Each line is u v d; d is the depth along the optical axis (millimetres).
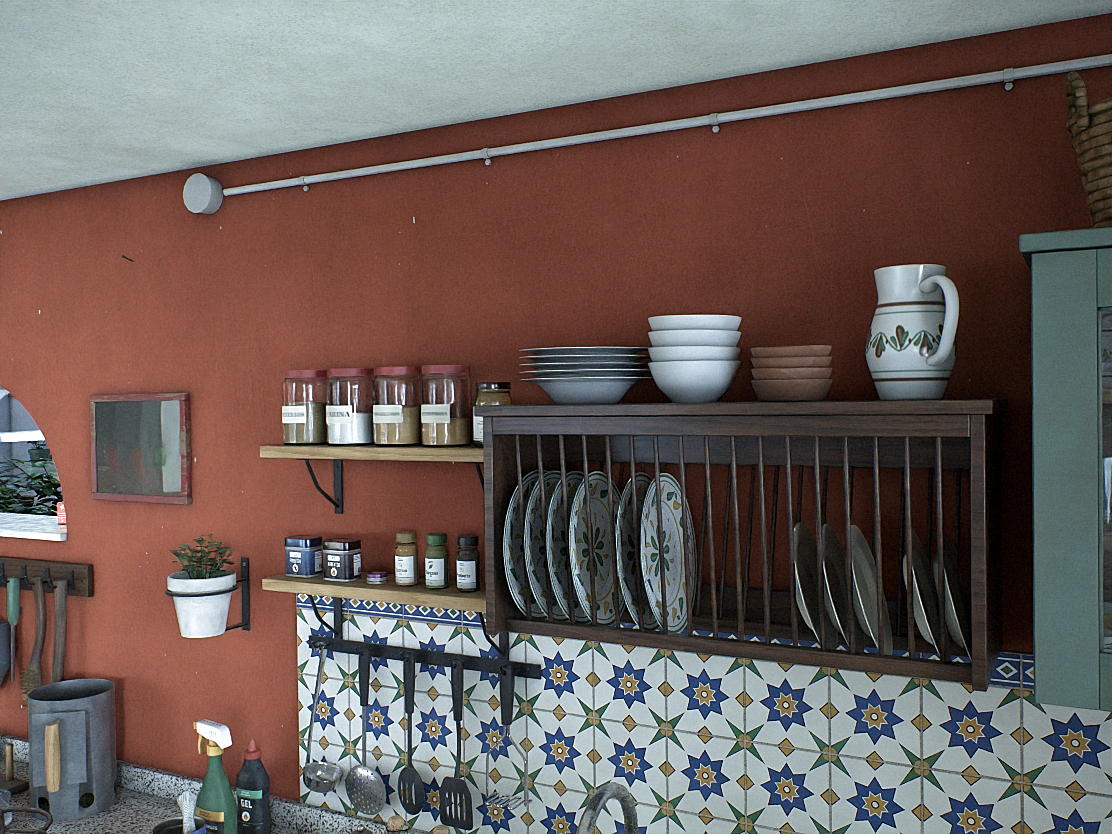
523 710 1926
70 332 2537
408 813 2015
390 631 2071
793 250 1672
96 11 1393
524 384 1920
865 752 1626
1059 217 1487
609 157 1827
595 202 1842
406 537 1926
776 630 1600
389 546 2079
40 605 2539
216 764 2072
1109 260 1195
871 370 1461
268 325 2224
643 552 1519
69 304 2537
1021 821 1521
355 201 2103
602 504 1725
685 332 1545
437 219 2007
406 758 2061
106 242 2467
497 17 1435
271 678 2240
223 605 2137
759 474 1446
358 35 1498
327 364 2147
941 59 1559
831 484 1651
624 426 1528
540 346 1902
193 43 1522
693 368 1545
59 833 2190
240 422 2269
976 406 1285
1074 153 1476
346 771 2134
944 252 1562
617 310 1825
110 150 2153
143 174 2381
